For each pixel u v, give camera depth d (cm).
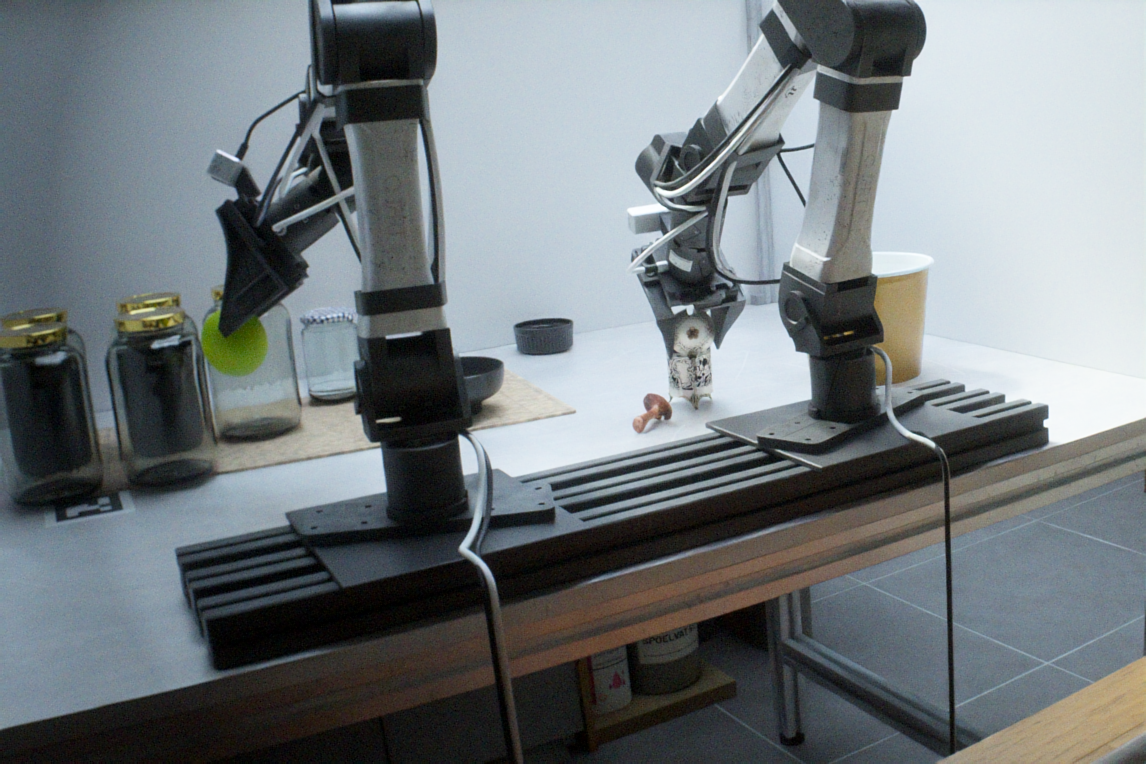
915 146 176.7
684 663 233.3
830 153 111.4
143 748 73.6
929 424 116.6
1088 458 128.3
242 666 77.0
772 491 103.9
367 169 89.5
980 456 118.7
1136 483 355.1
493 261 180.6
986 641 258.5
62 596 87.3
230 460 124.0
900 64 109.7
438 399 92.4
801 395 147.8
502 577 89.5
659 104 195.5
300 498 112.8
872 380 116.5
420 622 85.1
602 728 218.7
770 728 224.8
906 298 149.8
